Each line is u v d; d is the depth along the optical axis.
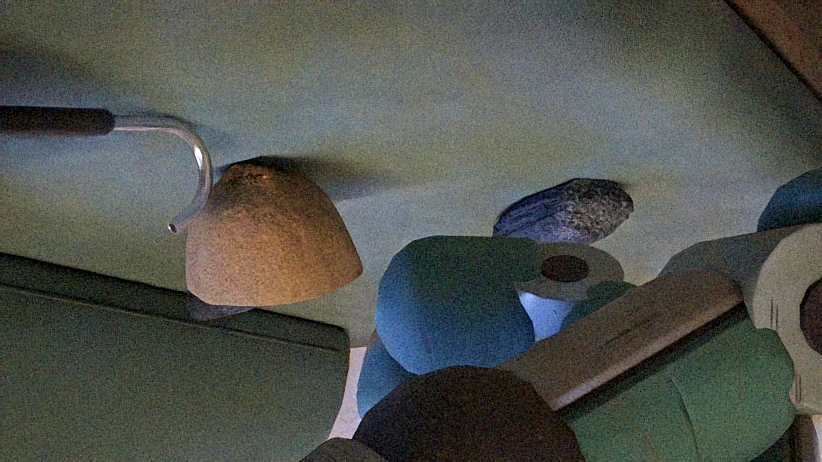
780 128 0.402
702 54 0.345
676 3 0.327
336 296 0.601
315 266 0.377
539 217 0.424
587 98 0.344
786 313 0.130
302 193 0.384
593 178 0.416
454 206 0.449
